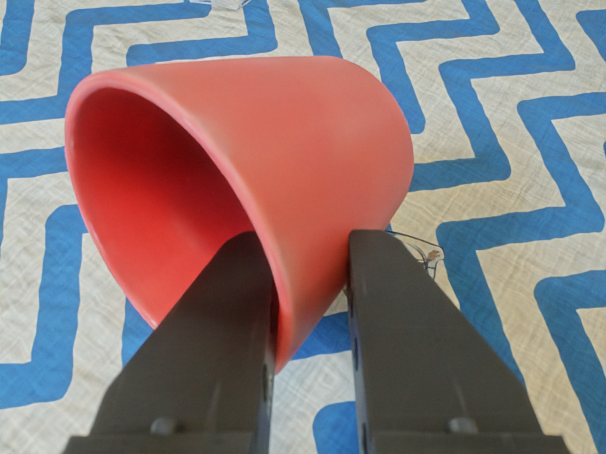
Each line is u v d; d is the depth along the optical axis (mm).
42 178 314
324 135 146
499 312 284
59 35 378
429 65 382
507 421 98
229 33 389
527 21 415
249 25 395
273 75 152
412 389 105
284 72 157
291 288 126
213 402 103
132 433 98
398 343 115
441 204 319
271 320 127
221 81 136
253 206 118
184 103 121
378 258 140
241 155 120
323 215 137
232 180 118
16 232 294
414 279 133
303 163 135
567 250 307
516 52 395
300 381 260
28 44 372
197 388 106
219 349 115
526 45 400
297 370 262
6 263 284
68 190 310
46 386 252
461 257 301
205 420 100
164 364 112
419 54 388
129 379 109
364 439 103
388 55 385
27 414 245
